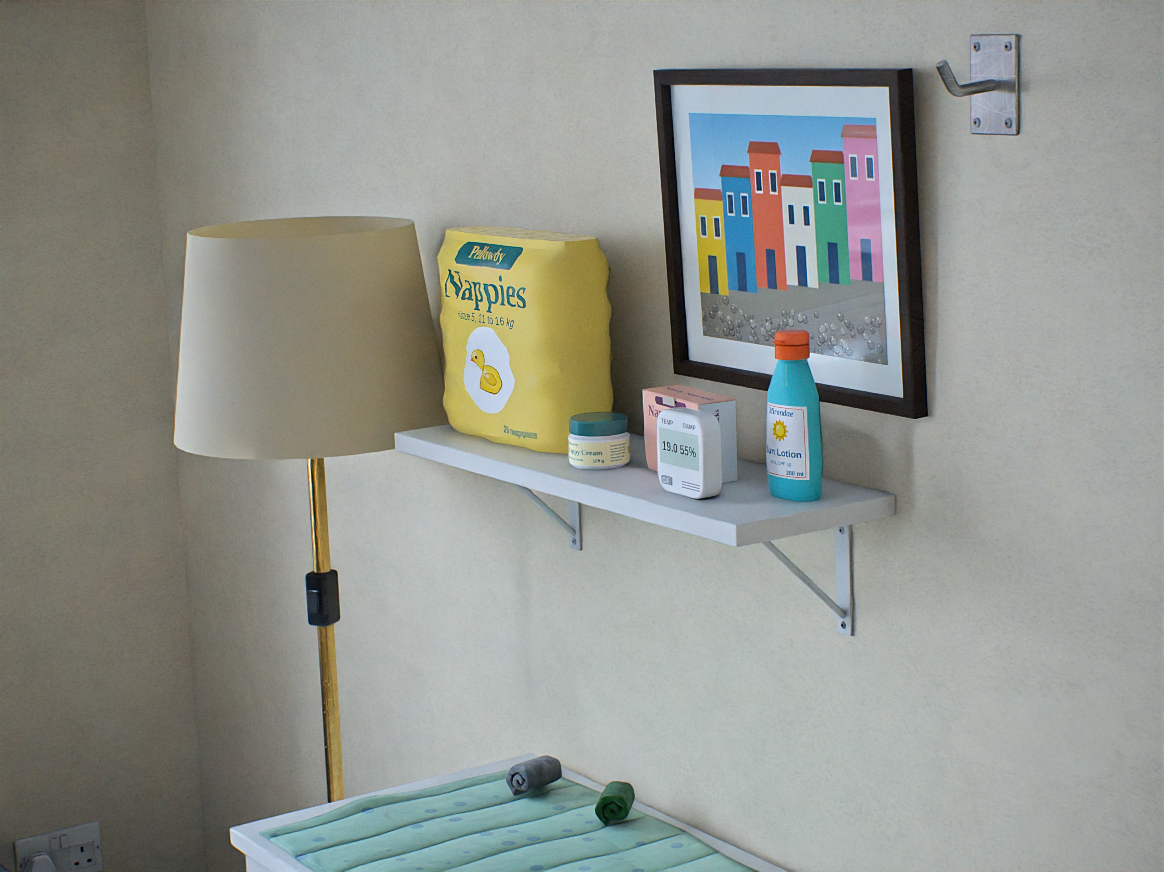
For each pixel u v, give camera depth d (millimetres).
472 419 2583
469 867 2465
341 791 2922
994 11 2018
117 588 3693
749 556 2434
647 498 2240
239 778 3683
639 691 2651
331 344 2669
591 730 2753
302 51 3151
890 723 2273
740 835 2519
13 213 3511
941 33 2078
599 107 2558
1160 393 1914
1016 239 2033
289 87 3199
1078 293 1978
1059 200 1982
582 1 2558
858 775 2328
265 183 3306
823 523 2170
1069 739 2062
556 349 2456
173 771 3794
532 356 2475
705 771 2559
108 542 3673
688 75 2355
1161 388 1913
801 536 2354
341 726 3337
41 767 3661
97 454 3642
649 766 2655
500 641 2909
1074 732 2055
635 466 2400
